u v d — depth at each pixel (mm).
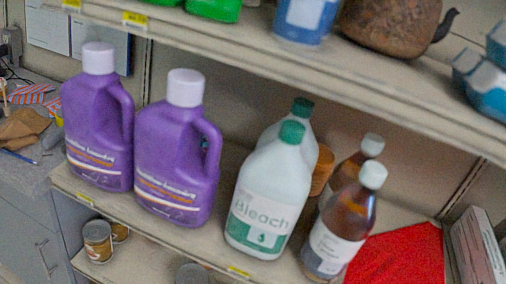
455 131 344
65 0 426
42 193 632
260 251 545
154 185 545
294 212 488
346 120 737
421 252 655
